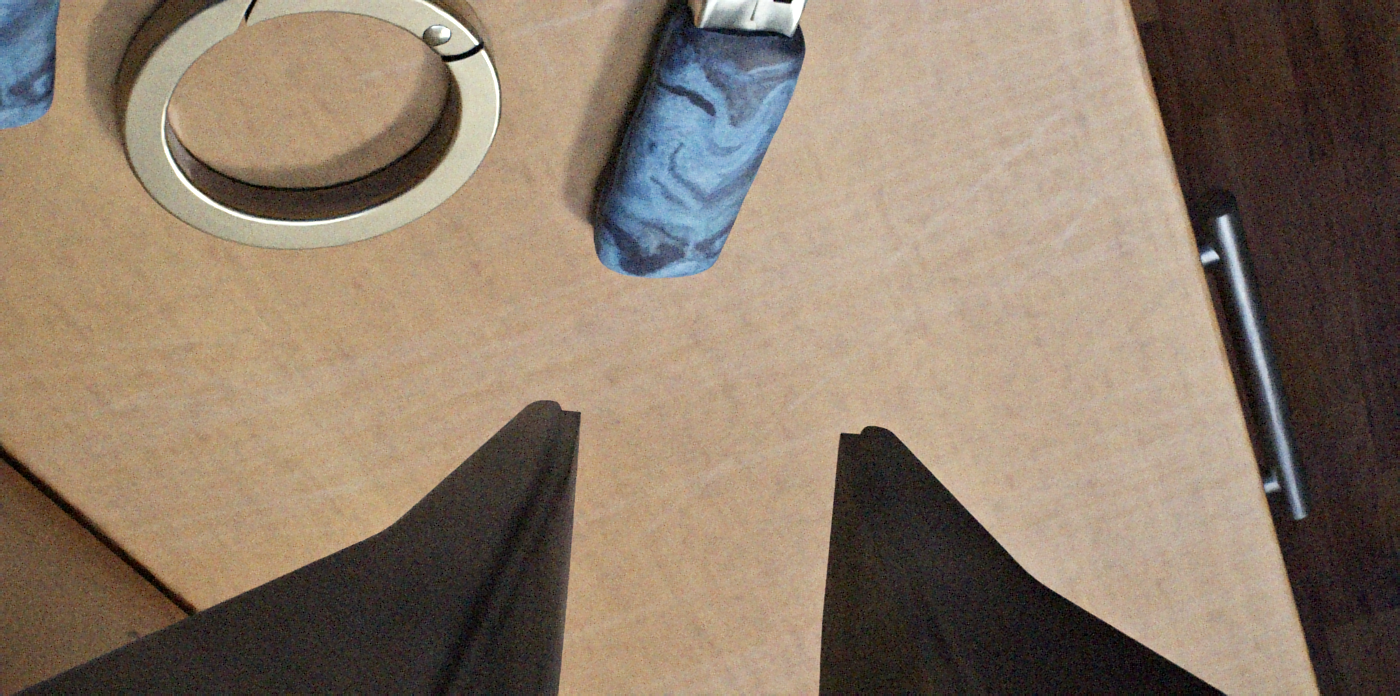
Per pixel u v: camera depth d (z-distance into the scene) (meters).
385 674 0.110
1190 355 0.402
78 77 0.326
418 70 0.335
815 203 0.364
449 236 0.357
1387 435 2.036
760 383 0.389
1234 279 0.907
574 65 0.339
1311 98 1.762
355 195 0.344
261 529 0.392
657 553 0.412
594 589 0.416
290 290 0.358
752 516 0.410
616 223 0.349
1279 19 1.706
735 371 0.386
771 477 0.404
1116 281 0.387
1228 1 1.687
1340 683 2.270
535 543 0.131
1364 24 1.723
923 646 0.121
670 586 0.419
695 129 0.338
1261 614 0.454
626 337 0.377
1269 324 1.918
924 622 0.124
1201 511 0.430
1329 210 1.843
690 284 0.371
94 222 0.343
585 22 0.335
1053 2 0.346
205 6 0.315
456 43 0.326
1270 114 1.766
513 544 0.130
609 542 0.408
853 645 0.140
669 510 0.406
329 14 0.326
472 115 0.334
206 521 0.388
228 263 0.353
